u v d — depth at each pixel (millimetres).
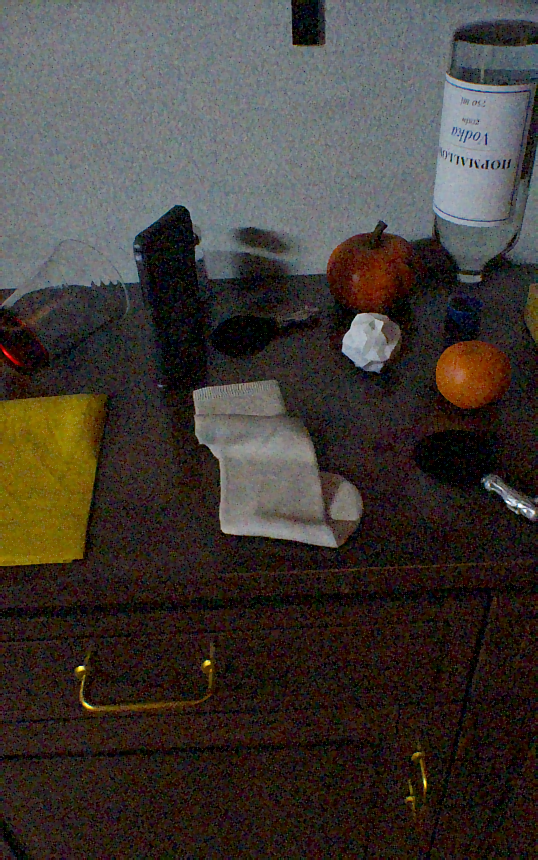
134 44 682
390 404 646
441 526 534
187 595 516
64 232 801
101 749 664
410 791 737
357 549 521
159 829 786
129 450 612
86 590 509
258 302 790
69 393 677
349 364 695
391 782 723
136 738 652
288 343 727
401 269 720
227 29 676
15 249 812
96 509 561
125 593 512
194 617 536
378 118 731
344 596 538
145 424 638
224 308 783
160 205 784
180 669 575
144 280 592
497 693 617
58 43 680
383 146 749
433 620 546
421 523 537
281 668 578
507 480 568
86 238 806
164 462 599
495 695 619
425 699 621
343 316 761
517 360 689
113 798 734
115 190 772
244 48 687
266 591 515
